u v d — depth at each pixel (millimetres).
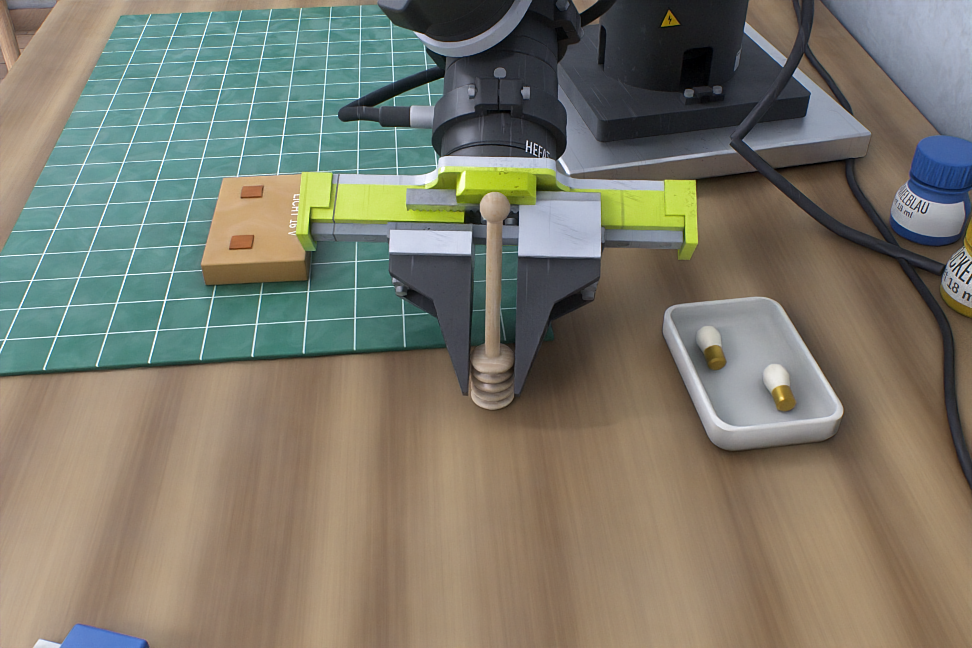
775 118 625
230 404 459
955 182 528
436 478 423
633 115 601
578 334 497
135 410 457
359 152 636
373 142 647
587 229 444
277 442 440
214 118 675
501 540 397
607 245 465
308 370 477
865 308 511
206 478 424
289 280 528
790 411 448
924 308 510
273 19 809
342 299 516
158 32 790
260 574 385
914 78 713
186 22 806
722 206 588
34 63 754
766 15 814
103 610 373
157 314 508
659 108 608
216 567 388
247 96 700
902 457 430
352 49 761
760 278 532
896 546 392
